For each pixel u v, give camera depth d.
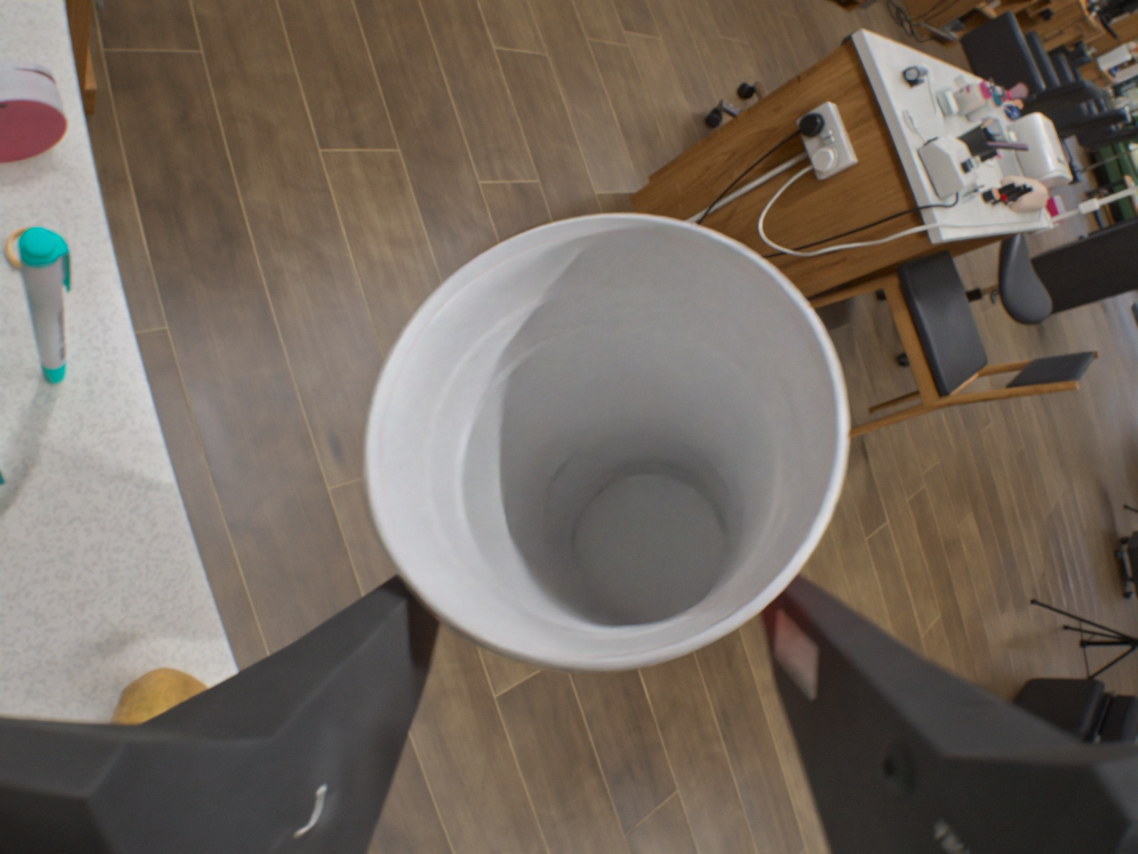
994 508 3.030
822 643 0.092
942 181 1.306
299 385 1.244
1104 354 5.224
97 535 0.276
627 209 1.898
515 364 0.145
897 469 2.516
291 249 1.288
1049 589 3.310
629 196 1.915
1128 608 4.301
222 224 1.217
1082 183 6.404
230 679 0.081
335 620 0.097
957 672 2.510
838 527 2.192
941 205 1.302
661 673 1.614
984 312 3.489
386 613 0.099
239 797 0.064
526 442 0.167
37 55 0.293
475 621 0.101
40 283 0.180
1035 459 3.533
